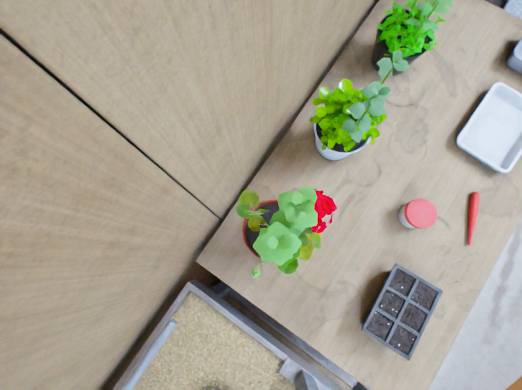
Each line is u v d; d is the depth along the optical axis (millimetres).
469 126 829
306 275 770
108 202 314
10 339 303
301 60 626
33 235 247
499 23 893
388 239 781
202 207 619
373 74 875
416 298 697
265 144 783
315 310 753
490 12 902
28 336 329
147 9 216
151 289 641
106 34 199
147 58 244
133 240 421
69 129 217
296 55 577
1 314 269
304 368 730
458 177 807
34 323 324
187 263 795
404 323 687
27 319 309
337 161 827
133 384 682
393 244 778
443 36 891
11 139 184
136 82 248
